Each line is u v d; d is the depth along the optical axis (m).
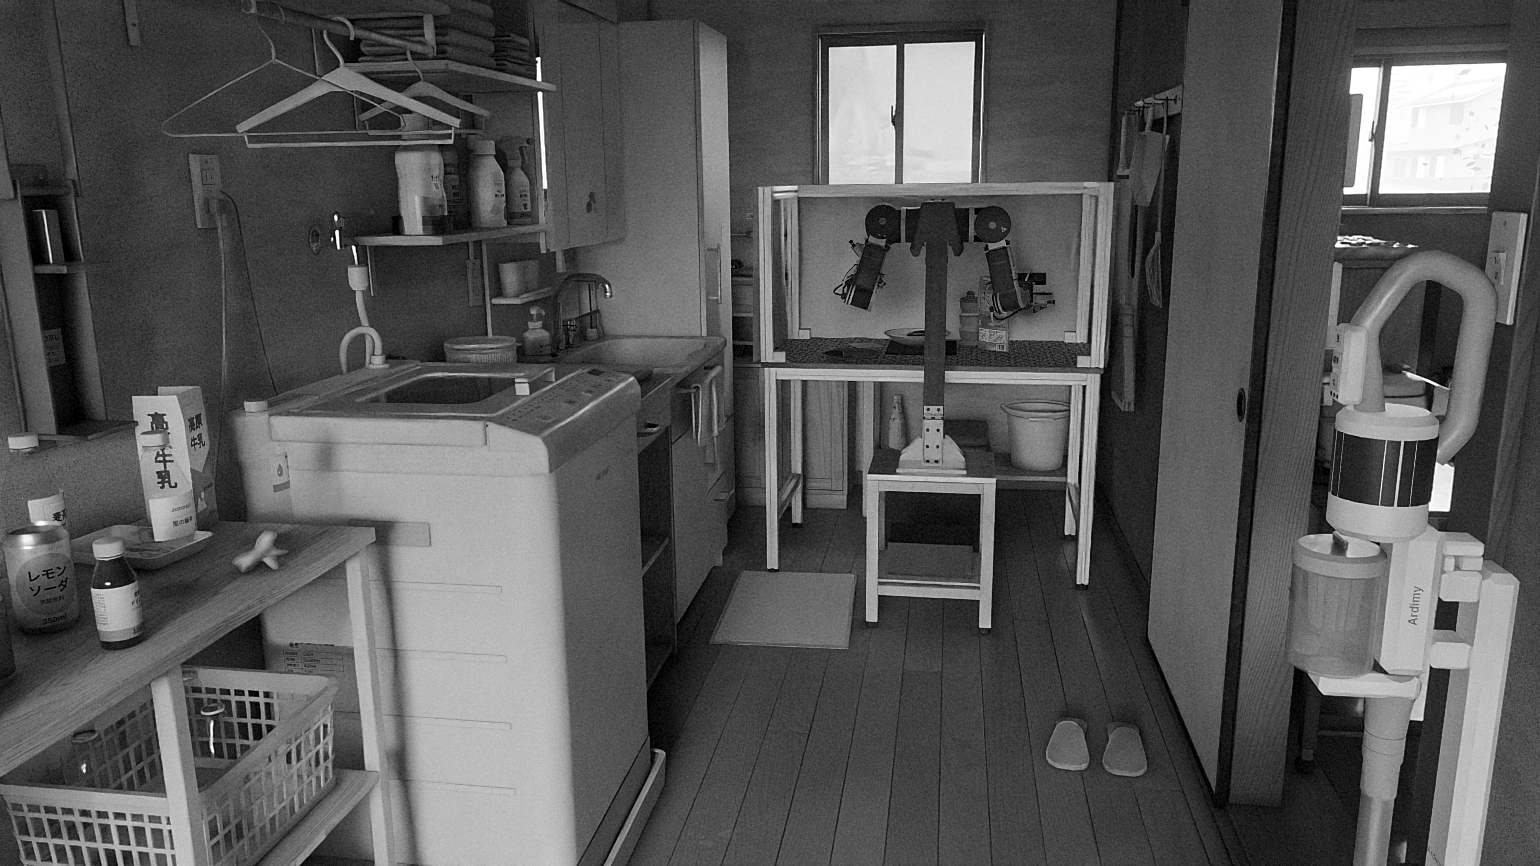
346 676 1.912
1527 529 1.236
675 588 3.181
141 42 1.759
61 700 1.151
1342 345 1.053
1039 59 4.445
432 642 1.871
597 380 2.181
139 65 1.756
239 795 1.486
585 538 1.968
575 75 3.218
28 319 1.512
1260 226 2.146
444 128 2.610
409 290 2.651
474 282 2.994
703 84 3.645
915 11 4.481
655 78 3.624
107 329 1.702
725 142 4.019
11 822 1.547
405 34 2.331
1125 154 3.777
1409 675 1.103
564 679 1.881
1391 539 1.057
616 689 2.178
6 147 1.452
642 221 3.733
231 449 1.851
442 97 2.200
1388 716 1.114
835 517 4.469
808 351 3.882
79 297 1.598
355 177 2.399
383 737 1.787
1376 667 1.122
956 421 4.678
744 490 4.629
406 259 2.633
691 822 2.362
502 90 2.836
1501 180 1.271
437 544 1.829
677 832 2.327
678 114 3.637
